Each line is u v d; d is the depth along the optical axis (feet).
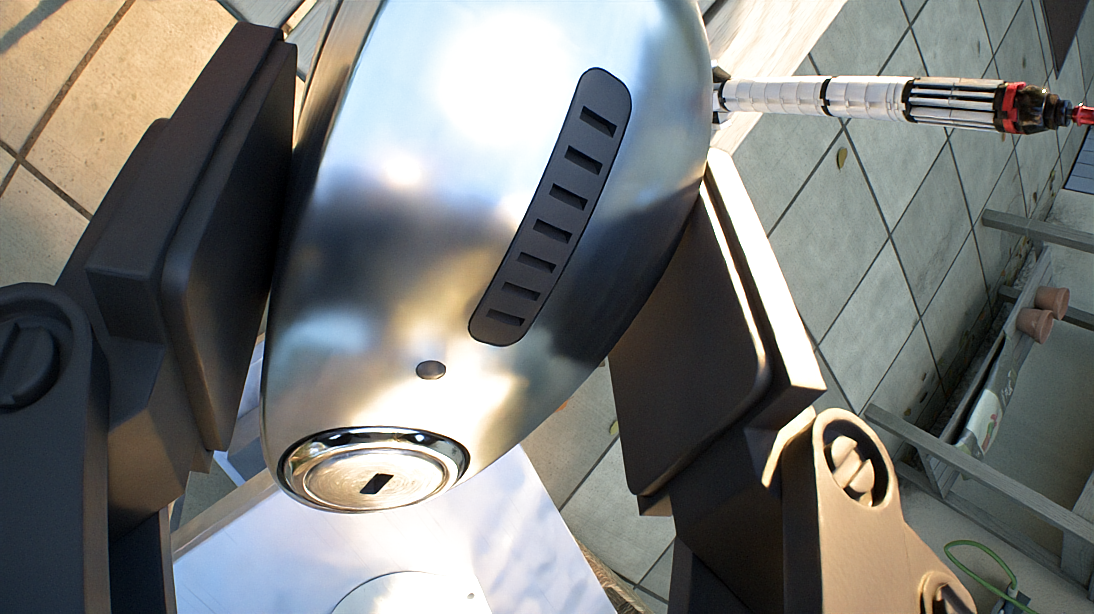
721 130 0.950
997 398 5.088
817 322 4.856
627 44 0.170
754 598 0.201
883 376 5.664
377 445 0.223
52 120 2.183
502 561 1.781
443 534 1.653
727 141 0.962
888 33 4.246
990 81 0.488
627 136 0.178
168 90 2.392
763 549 0.187
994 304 6.536
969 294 6.099
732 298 0.193
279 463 0.235
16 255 2.266
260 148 0.176
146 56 2.298
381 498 0.265
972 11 4.694
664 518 4.754
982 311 6.408
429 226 0.165
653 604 5.100
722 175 0.230
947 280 5.748
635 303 0.228
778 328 0.182
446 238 0.167
